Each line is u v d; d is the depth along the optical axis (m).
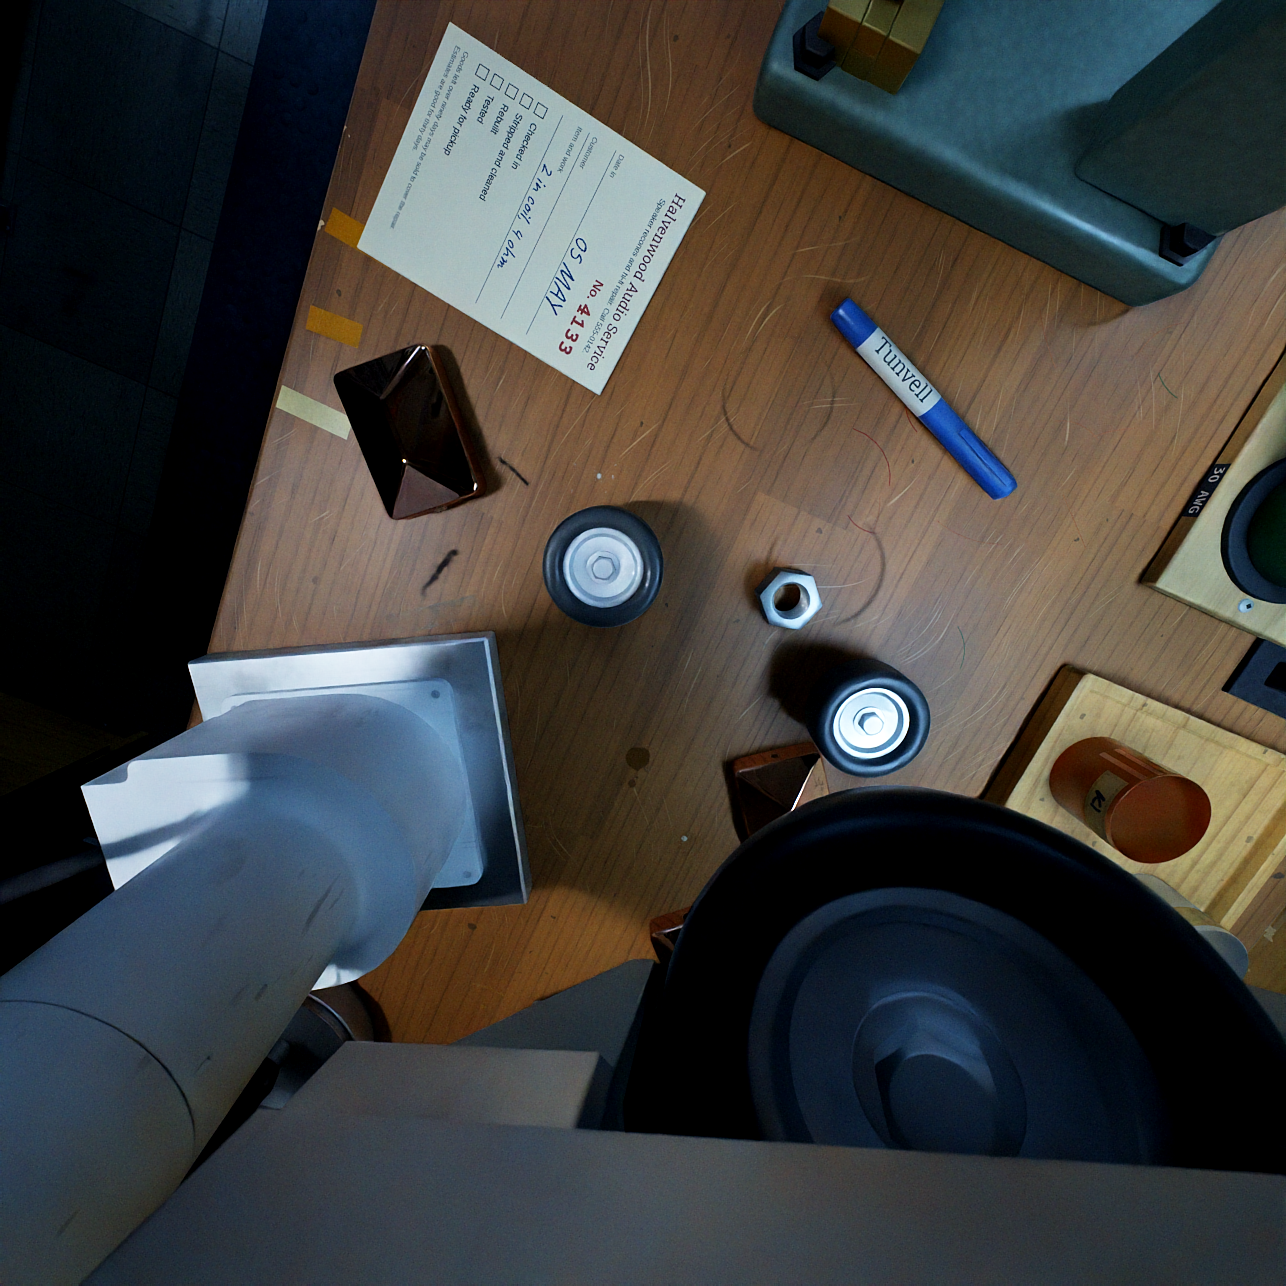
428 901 0.341
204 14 0.975
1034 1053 0.057
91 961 0.160
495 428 0.298
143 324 1.086
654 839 0.351
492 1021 0.383
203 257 1.059
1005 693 0.327
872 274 0.280
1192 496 0.301
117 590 1.203
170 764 0.240
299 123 1.007
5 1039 0.138
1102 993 0.054
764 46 0.259
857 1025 0.063
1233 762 0.328
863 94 0.233
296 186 1.029
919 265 0.279
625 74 0.262
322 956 0.218
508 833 0.330
